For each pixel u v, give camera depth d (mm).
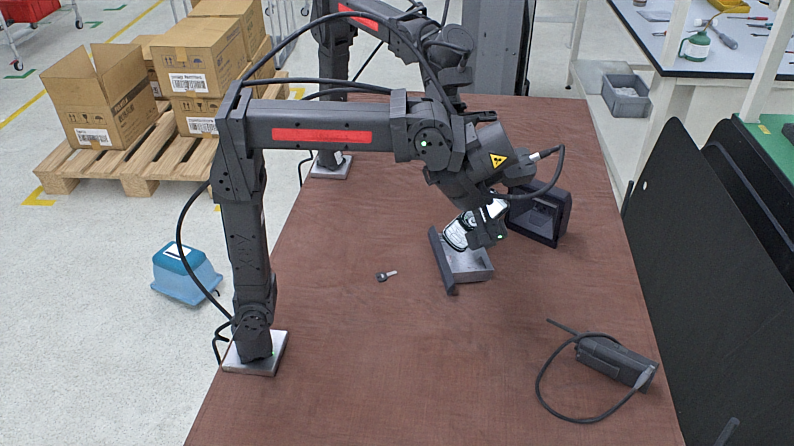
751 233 1127
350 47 4269
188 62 2617
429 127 698
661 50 2108
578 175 1405
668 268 1442
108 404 1841
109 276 2326
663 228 1499
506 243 1205
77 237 2531
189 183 2858
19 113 3522
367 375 945
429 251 1189
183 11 5047
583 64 3479
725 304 1180
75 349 2024
